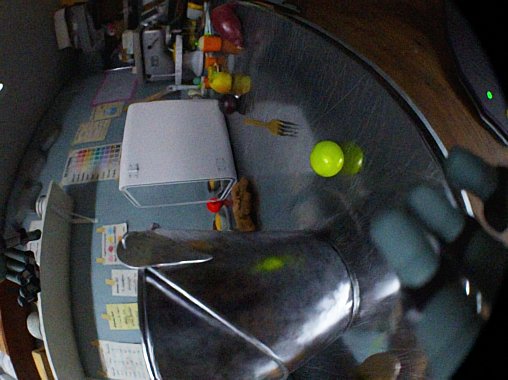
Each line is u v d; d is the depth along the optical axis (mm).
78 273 661
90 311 587
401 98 92
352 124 144
